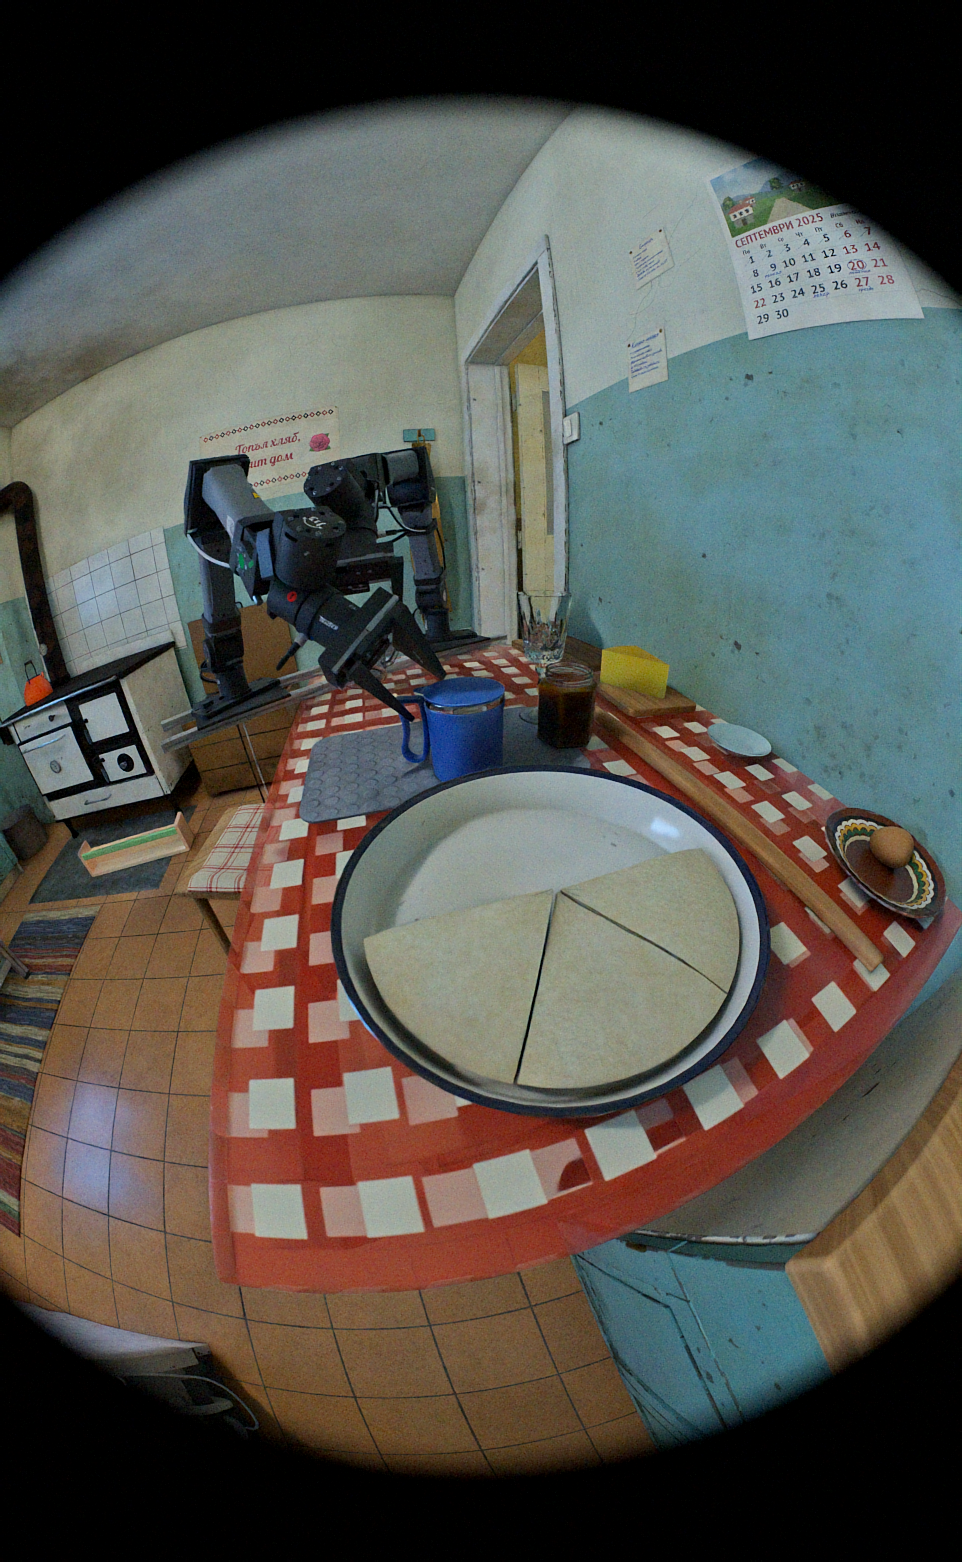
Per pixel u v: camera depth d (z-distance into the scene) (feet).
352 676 1.179
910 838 0.805
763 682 1.649
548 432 5.392
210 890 2.341
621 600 2.688
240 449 4.375
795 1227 0.211
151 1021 2.735
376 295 3.220
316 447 4.754
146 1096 2.087
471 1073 0.641
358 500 1.384
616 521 2.443
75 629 4.823
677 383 1.357
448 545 6.255
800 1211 0.247
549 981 0.686
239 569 1.206
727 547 1.607
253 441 4.368
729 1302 0.176
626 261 0.958
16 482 2.453
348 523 1.463
